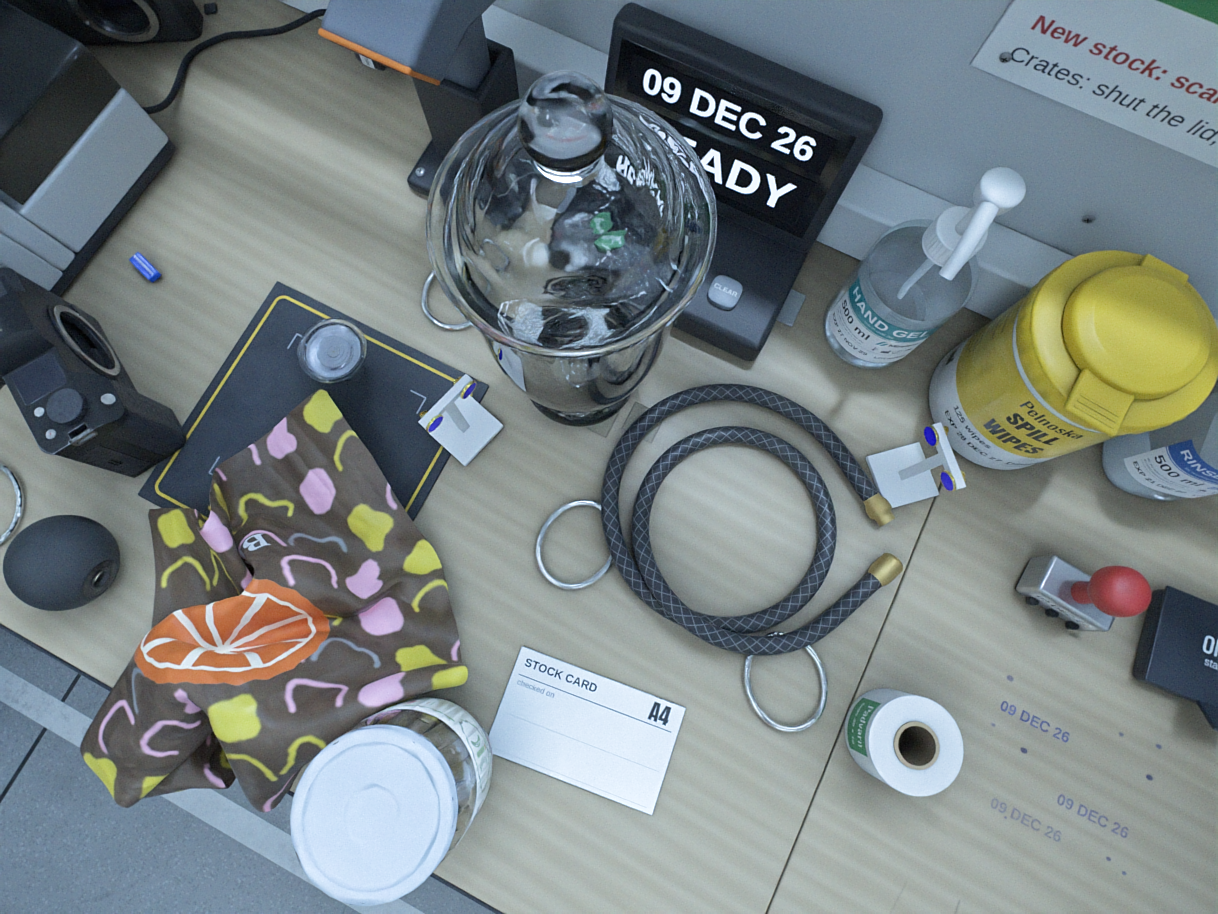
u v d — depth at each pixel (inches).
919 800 20.13
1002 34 16.14
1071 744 20.47
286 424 21.53
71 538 19.59
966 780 20.25
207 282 23.58
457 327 23.04
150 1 23.79
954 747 18.63
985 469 22.25
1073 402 16.32
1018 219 21.04
